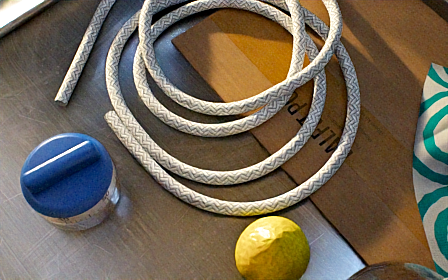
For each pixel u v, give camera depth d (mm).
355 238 429
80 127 477
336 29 487
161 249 432
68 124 479
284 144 463
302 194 435
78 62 493
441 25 513
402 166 454
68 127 478
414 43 505
